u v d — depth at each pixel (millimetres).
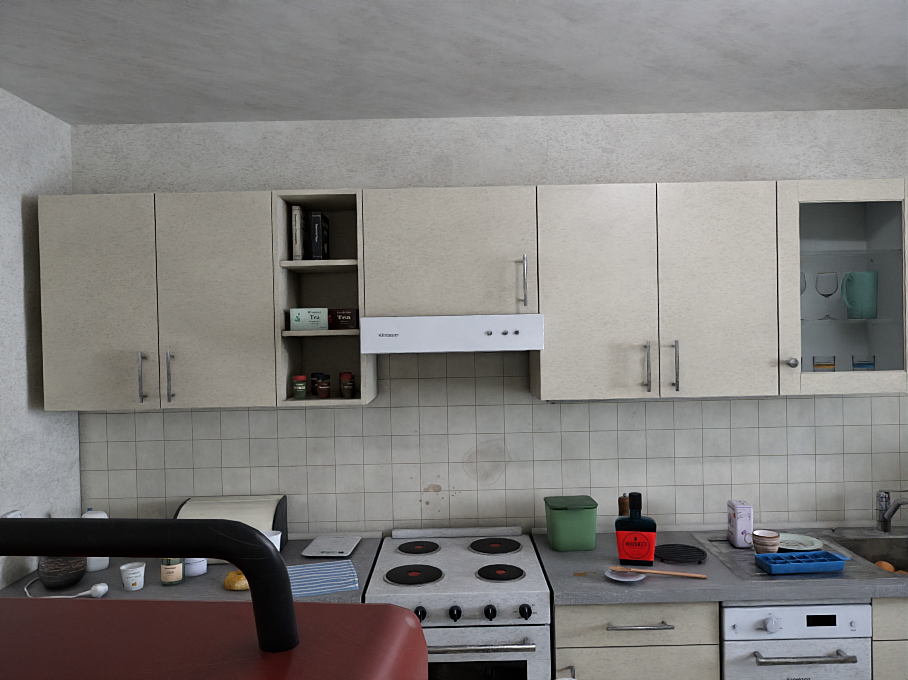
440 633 2088
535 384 2498
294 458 2687
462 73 2222
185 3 1716
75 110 2501
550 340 2352
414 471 2690
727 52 2097
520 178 2684
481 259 2347
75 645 216
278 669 198
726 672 2120
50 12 1748
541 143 2683
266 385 2349
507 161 2683
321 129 2677
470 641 2089
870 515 2703
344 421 2686
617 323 2353
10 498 2266
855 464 2699
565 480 2694
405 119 2678
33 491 2389
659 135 2685
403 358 2683
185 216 2339
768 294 2354
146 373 2346
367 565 2363
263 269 2343
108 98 2384
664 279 2351
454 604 2093
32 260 2412
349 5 1745
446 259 2346
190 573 2287
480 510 2694
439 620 2094
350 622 229
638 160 2686
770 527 2688
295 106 2509
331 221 2653
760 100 2552
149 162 2675
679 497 2697
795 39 2012
